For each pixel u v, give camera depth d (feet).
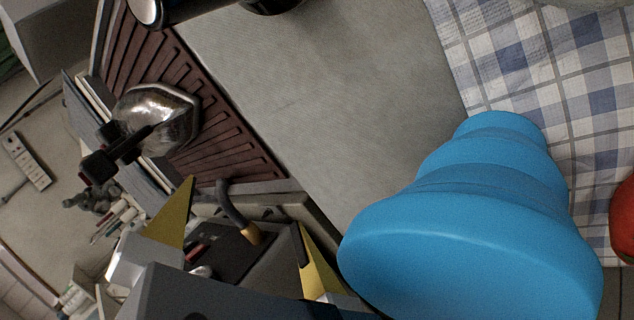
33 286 11.190
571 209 0.409
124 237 0.246
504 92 0.365
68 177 5.407
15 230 4.427
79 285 4.012
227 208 0.935
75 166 5.539
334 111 0.588
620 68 0.236
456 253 0.195
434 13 0.346
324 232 1.051
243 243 1.053
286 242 0.988
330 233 1.058
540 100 0.338
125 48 0.983
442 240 0.193
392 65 0.446
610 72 0.249
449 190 0.234
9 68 3.918
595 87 0.275
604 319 0.734
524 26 0.288
